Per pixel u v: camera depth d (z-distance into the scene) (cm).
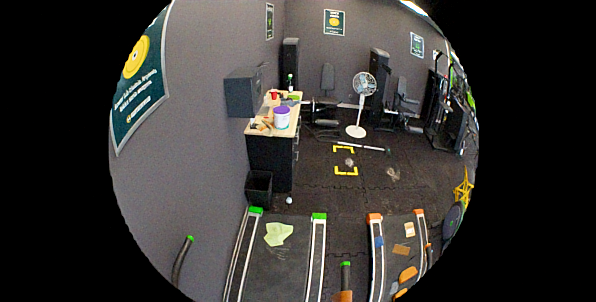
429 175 258.3
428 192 228.5
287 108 190.5
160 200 66.8
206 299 77.2
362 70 387.3
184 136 90.2
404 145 327.9
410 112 329.6
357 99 430.6
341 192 244.3
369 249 172.5
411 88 386.6
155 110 62.7
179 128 84.7
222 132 140.9
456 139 292.2
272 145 198.6
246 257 148.9
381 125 384.3
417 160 291.5
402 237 158.0
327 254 173.4
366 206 223.4
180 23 60.4
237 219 180.1
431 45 294.2
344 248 178.0
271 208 224.0
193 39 79.2
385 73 310.0
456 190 214.4
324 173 273.0
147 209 54.7
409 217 178.3
